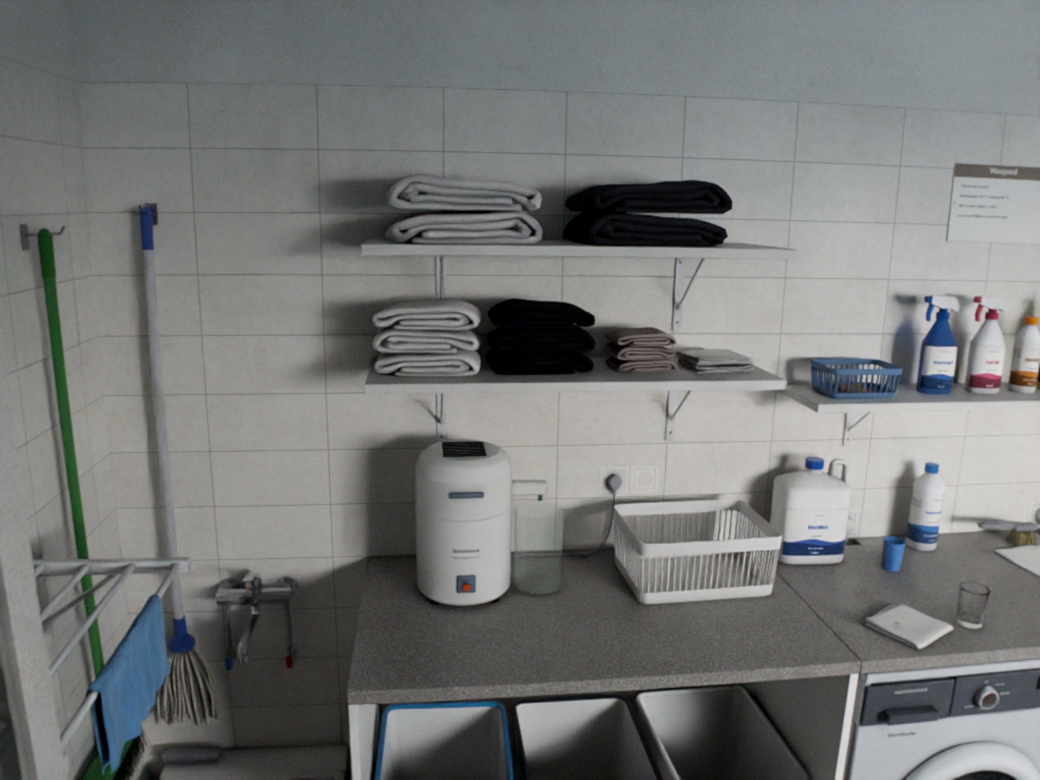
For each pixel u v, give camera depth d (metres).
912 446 2.252
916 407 1.980
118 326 1.928
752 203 2.044
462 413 2.077
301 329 1.982
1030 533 2.236
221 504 2.056
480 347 2.045
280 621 2.145
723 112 1.985
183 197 1.882
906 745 1.746
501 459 1.848
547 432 2.115
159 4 1.790
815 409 1.963
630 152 1.980
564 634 1.756
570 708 2.151
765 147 2.016
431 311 1.778
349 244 1.951
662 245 1.767
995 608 1.875
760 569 1.914
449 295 2.006
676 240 1.784
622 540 2.018
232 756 2.174
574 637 1.745
